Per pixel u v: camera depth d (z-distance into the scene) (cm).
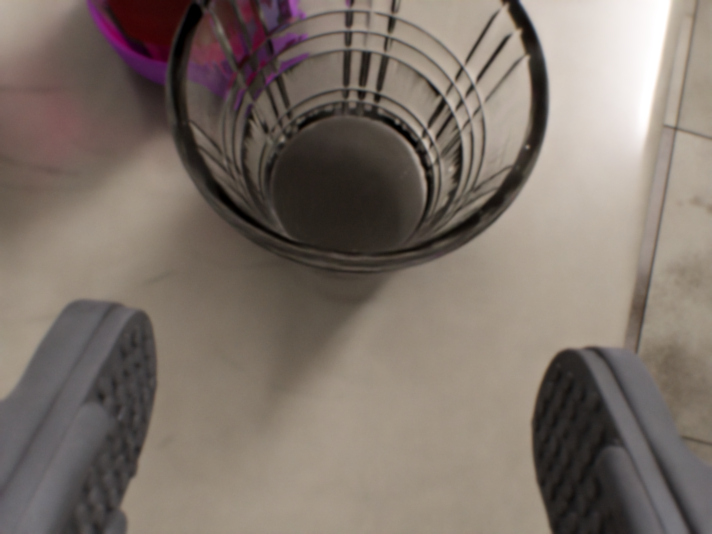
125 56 21.4
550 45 24.4
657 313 110.8
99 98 23.3
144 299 22.0
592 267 22.9
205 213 22.7
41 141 22.9
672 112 117.7
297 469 21.3
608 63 24.4
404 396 21.8
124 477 8.8
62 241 22.3
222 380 21.7
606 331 22.5
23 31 23.6
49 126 23.0
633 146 23.8
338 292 22.4
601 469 7.4
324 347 22.0
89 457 6.7
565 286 22.8
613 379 8.4
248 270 22.4
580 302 22.7
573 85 24.2
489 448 21.7
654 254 112.8
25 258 22.1
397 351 22.1
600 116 24.0
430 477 21.4
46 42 23.6
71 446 6.6
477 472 21.5
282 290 22.3
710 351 110.0
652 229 113.5
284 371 21.8
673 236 113.4
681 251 113.0
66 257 22.2
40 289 21.9
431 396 21.9
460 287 22.6
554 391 9.8
